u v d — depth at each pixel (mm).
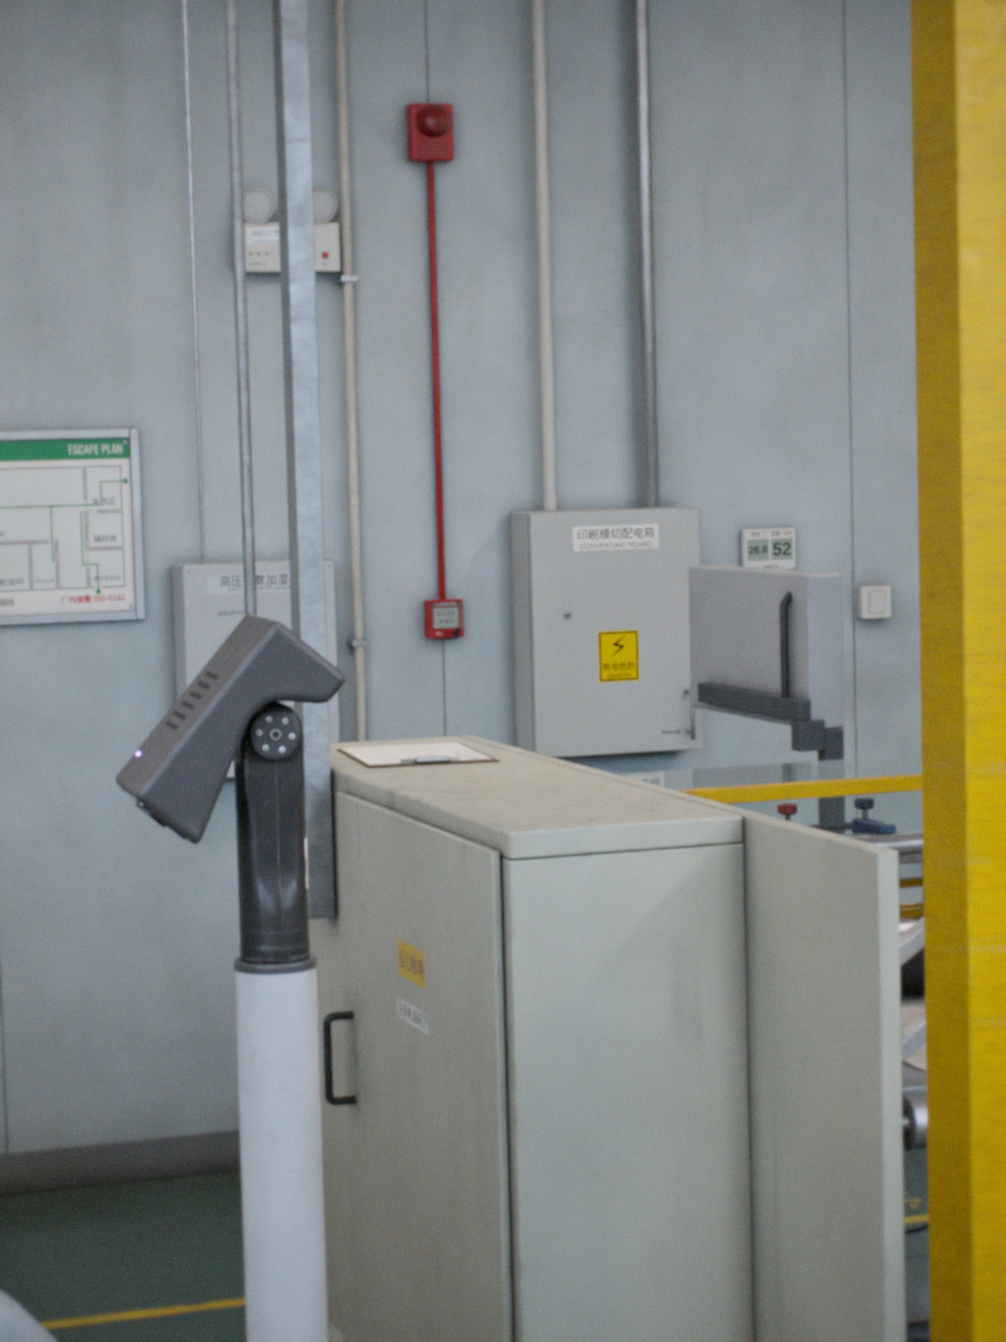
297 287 4672
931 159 2584
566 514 7133
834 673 5491
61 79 6810
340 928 4751
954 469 2571
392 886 4388
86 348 6869
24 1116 6937
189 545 6981
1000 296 2560
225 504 7003
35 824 6901
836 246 7488
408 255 7114
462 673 7228
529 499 7257
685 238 7350
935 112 2573
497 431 7218
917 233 2617
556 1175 3946
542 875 3912
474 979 4019
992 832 2591
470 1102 4064
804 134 7439
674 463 7379
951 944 2622
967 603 2569
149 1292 6084
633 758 7394
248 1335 1820
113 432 6887
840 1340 3785
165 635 6976
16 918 6901
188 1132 7072
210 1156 7091
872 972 3639
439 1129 4215
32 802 6896
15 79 6775
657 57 7294
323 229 6989
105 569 6909
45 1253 6407
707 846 3991
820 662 5480
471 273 7170
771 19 7389
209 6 6914
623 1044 3966
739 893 4009
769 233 7425
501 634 7256
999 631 2581
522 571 7171
